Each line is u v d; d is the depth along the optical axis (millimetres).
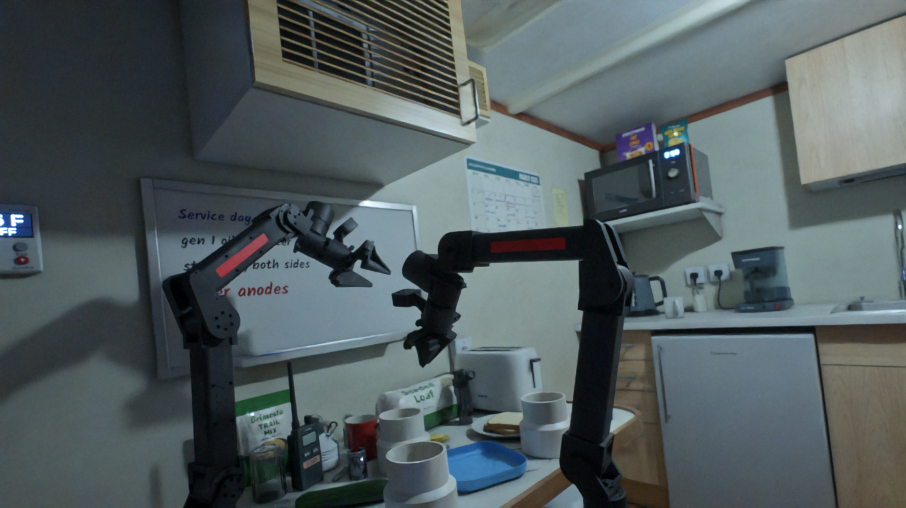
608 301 550
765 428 1558
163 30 958
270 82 705
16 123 777
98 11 877
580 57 1522
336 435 1163
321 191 1200
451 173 1583
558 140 2169
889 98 1473
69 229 815
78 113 840
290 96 749
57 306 793
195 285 634
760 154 1987
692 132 2187
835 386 1439
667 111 2100
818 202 1849
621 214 2078
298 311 1107
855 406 1406
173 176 945
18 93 782
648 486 1987
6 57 775
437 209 1514
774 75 1824
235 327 682
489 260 672
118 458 834
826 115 1596
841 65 1556
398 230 1365
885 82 1477
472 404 1312
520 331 1790
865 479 1399
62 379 789
